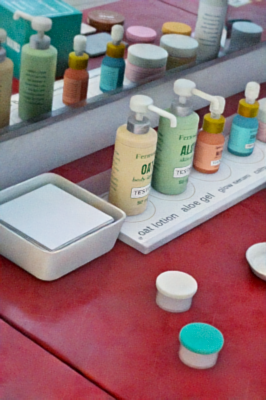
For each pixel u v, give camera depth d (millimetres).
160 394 826
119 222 987
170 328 910
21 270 961
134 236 1023
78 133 1163
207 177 1164
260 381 859
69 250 937
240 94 1438
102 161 1190
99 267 984
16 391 806
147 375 846
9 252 963
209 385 845
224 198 1124
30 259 941
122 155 1019
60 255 928
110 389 824
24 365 836
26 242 930
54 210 1000
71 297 932
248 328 926
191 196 1117
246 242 1066
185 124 1061
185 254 1027
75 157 1181
